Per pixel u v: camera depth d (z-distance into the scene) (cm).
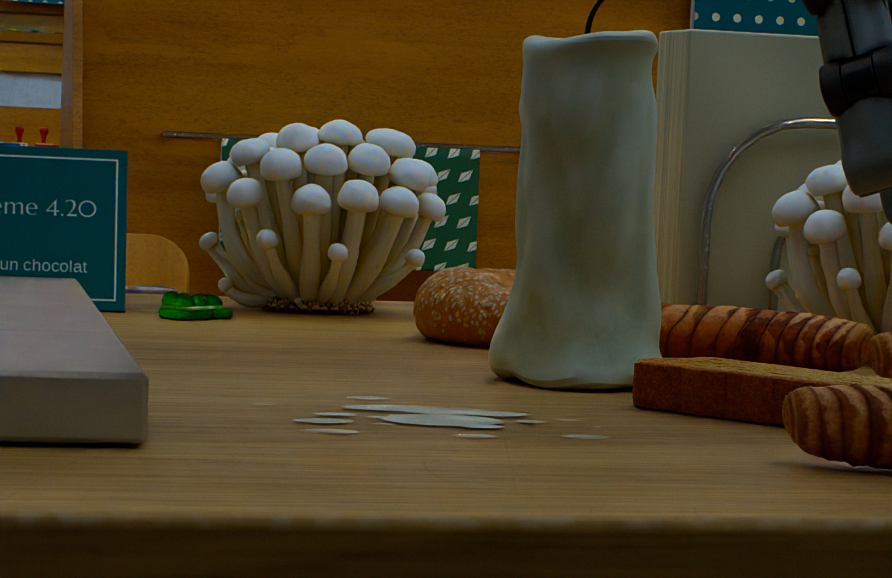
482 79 504.5
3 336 69.6
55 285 92.2
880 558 55.2
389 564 52.7
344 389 77.9
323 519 52.3
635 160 80.6
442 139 504.3
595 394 79.7
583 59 79.7
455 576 53.1
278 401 73.6
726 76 107.5
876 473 62.9
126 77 488.3
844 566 55.1
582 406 75.9
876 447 62.3
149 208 492.8
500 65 505.0
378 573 52.7
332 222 109.5
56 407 60.7
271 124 496.0
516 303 81.6
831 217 94.4
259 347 91.6
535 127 80.5
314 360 87.3
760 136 107.6
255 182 106.8
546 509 54.2
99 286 105.4
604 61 79.8
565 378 80.1
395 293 506.5
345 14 496.4
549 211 80.5
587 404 76.6
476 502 54.8
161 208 493.3
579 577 53.7
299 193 105.6
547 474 60.0
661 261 109.7
